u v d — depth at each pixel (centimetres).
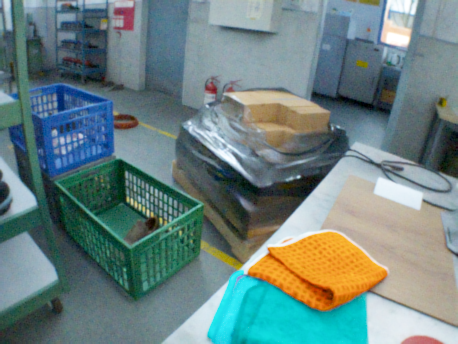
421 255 38.9
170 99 381.0
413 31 135.1
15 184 86.8
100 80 441.4
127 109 328.3
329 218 46.3
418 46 199.0
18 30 54.2
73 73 495.3
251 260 36.9
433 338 24.3
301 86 271.1
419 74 205.5
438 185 62.4
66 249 130.6
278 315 27.5
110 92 389.6
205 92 315.6
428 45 194.0
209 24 307.7
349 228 44.2
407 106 219.4
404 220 47.3
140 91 405.7
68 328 94.1
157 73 390.5
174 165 197.8
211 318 28.5
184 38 346.1
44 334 89.3
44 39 495.0
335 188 56.1
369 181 59.7
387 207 50.8
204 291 121.4
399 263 37.3
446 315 28.8
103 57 436.1
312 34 248.6
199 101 349.0
